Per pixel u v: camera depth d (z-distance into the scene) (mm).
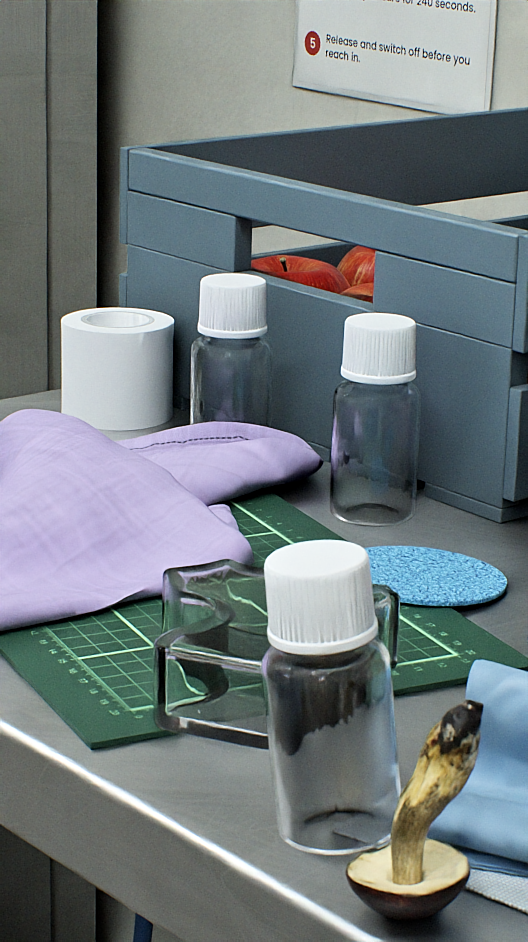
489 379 928
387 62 1556
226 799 670
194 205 1065
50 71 1701
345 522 935
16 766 717
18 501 858
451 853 607
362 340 908
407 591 837
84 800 688
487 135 1271
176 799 669
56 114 1715
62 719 725
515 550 905
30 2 1675
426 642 795
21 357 1753
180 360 1096
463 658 781
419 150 1237
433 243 939
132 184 1101
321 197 990
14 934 1904
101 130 1844
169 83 1760
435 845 612
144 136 1799
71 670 761
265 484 956
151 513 872
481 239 916
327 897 611
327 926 602
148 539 862
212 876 640
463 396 942
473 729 579
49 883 1917
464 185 1269
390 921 599
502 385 922
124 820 672
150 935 1792
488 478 939
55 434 914
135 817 667
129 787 677
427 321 951
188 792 674
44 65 1698
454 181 1262
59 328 1769
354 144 1202
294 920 613
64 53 1705
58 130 1720
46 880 1913
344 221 981
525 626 820
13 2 1665
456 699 751
